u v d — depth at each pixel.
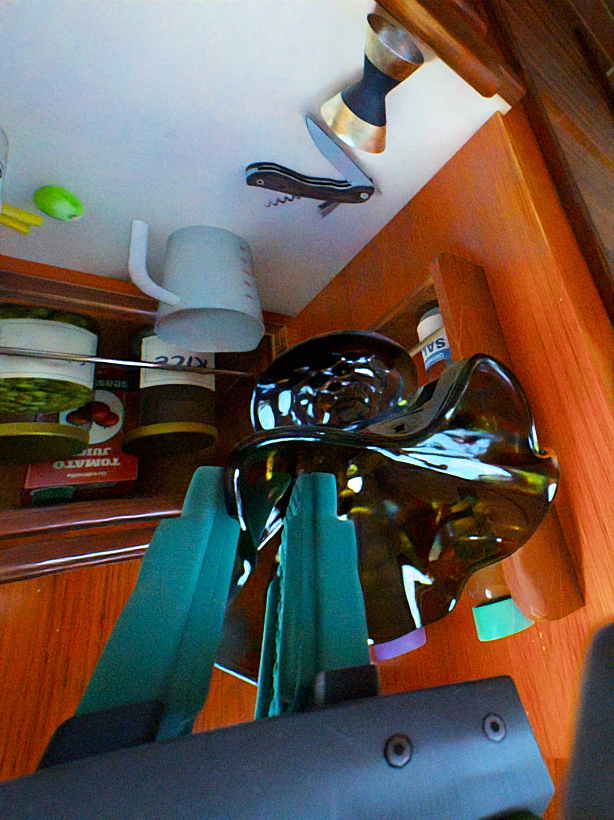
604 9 1.300
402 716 0.080
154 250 0.496
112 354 0.617
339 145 0.439
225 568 0.106
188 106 0.377
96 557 0.398
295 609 0.102
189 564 0.103
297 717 0.075
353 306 0.566
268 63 0.363
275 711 0.097
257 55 0.356
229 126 0.398
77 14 0.315
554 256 0.380
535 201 0.408
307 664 0.092
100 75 0.346
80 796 0.061
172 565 0.101
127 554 0.414
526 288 0.390
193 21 0.330
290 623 0.099
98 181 0.415
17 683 0.364
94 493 0.608
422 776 0.073
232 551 0.111
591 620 0.310
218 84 0.367
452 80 0.412
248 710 0.447
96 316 0.546
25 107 0.355
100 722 0.074
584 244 0.475
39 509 0.387
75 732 0.072
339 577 0.113
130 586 0.426
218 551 0.109
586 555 0.319
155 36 0.332
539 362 0.370
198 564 0.103
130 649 0.085
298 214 0.500
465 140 0.471
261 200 0.472
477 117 0.451
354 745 0.074
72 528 0.398
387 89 0.365
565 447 0.342
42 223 0.430
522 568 0.286
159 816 0.061
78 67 0.339
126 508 0.423
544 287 0.378
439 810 0.070
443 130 0.454
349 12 0.346
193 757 0.067
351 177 0.462
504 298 0.405
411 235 0.510
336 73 0.381
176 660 0.086
